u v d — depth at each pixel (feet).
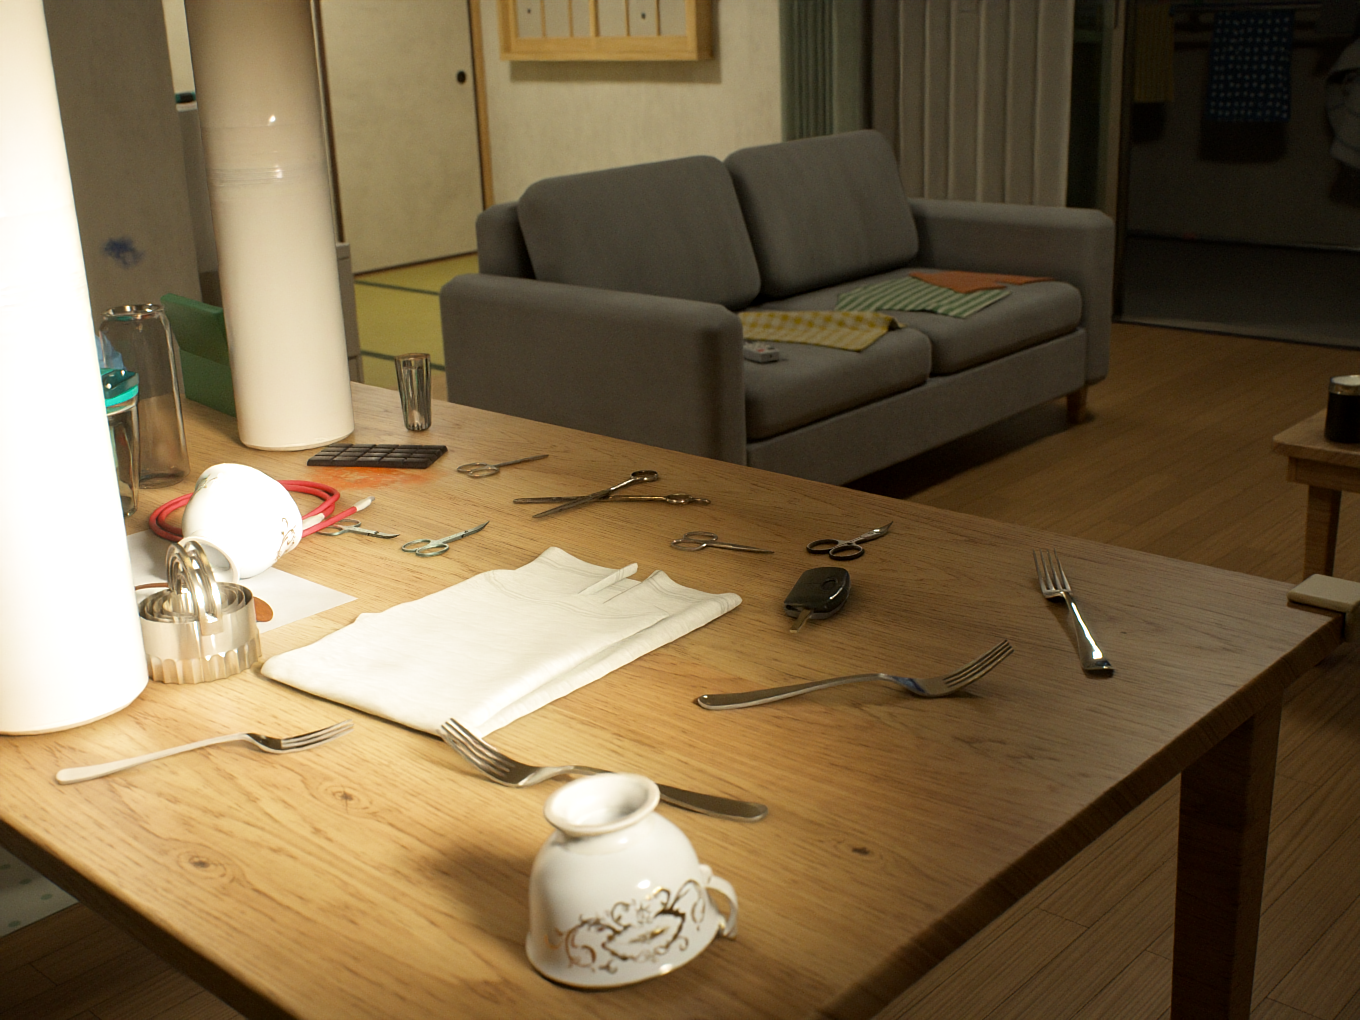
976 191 18.504
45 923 6.962
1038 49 17.359
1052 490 12.187
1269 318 17.748
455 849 2.877
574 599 3.927
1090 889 6.878
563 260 11.366
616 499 4.785
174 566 3.730
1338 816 7.378
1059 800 2.956
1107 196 17.624
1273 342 16.621
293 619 3.982
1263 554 10.682
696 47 20.523
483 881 2.769
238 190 5.193
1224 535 11.069
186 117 14.423
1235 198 22.420
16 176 3.090
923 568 4.145
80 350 3.279
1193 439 13.342
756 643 3.719
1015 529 4.406
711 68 20.861
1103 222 13.289
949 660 3.581
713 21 20.642
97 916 6.999
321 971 2.531
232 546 4.132
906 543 4.334
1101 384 15.237
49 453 3.242
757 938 2.569
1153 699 3.347
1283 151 21.801
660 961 2.439
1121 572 4.059
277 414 5.415
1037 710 3.320
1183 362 15.946
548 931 2.466
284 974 2.528
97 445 3.350
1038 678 3.470
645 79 21.692
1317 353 16.076
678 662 3.633
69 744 3.356
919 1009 6.128
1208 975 4.056
